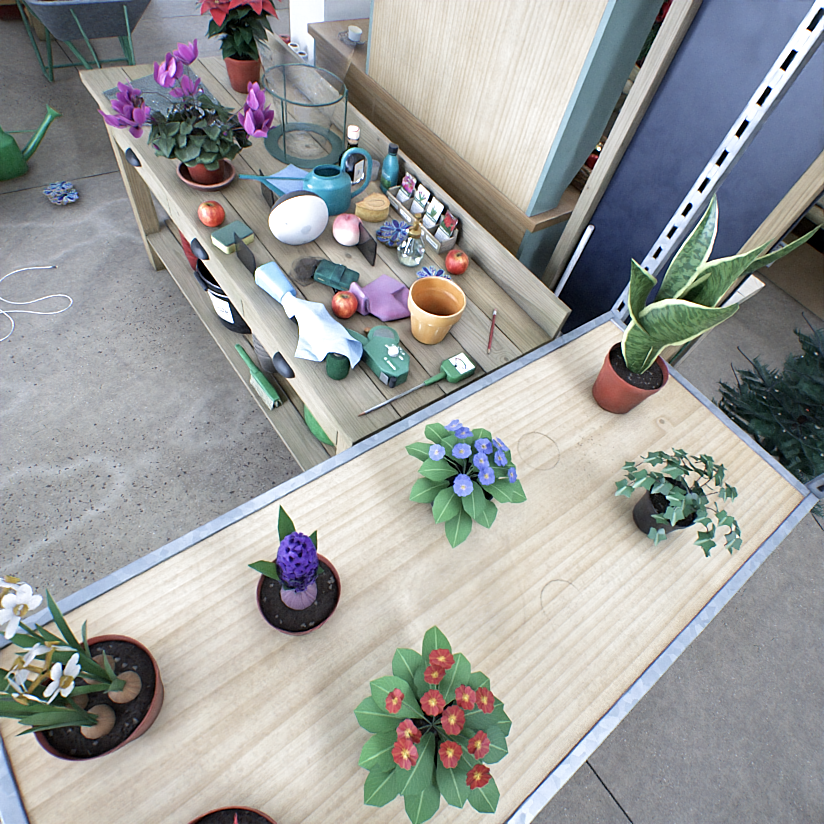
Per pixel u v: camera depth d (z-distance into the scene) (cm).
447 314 134.2
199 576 72.5
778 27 105.6
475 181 174.0
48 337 207.9
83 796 57.7
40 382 196.5
